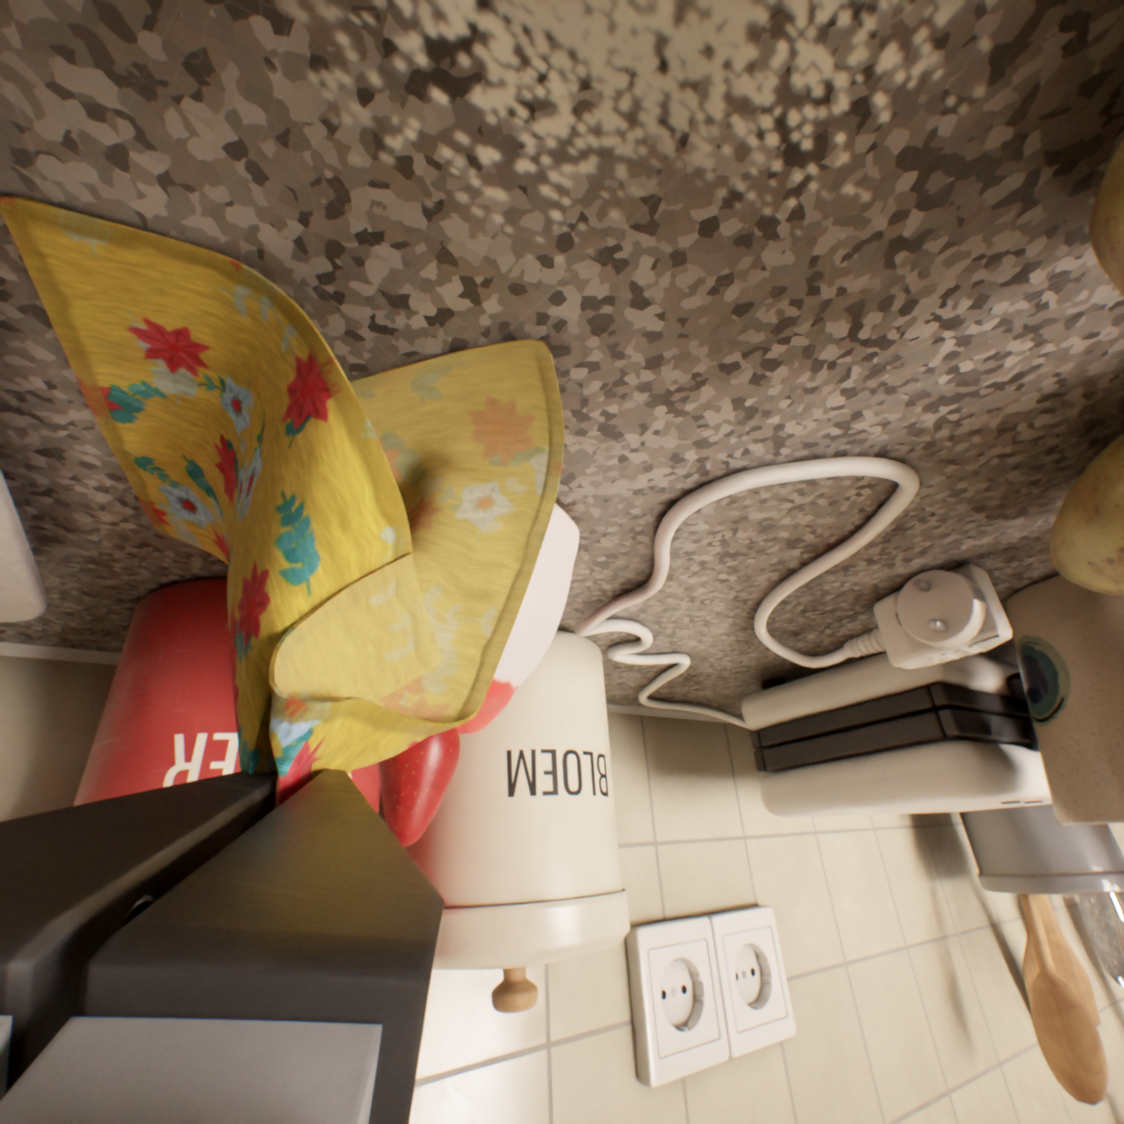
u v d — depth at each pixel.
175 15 0.081
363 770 0.232
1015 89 0.096
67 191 0.100
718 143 0.100
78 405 0.144
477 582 0.132
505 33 0.084
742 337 0.138
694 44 0.086
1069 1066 0.489
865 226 0.115
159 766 0.194
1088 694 0.256
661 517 0.210
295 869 0.062
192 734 0.199
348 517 0.103
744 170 0.104
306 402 0.110
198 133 0.094
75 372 0.133
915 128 0.100
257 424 0.126
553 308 0.127
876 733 0.341
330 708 0.093
